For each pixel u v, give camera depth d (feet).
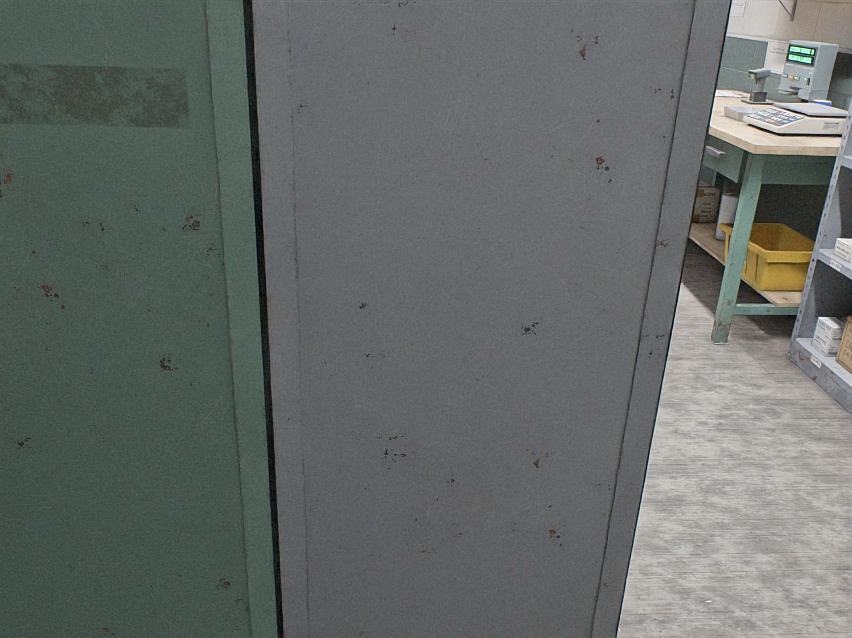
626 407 2.986
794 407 9.546
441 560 3.230
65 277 2.622
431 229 2.642
